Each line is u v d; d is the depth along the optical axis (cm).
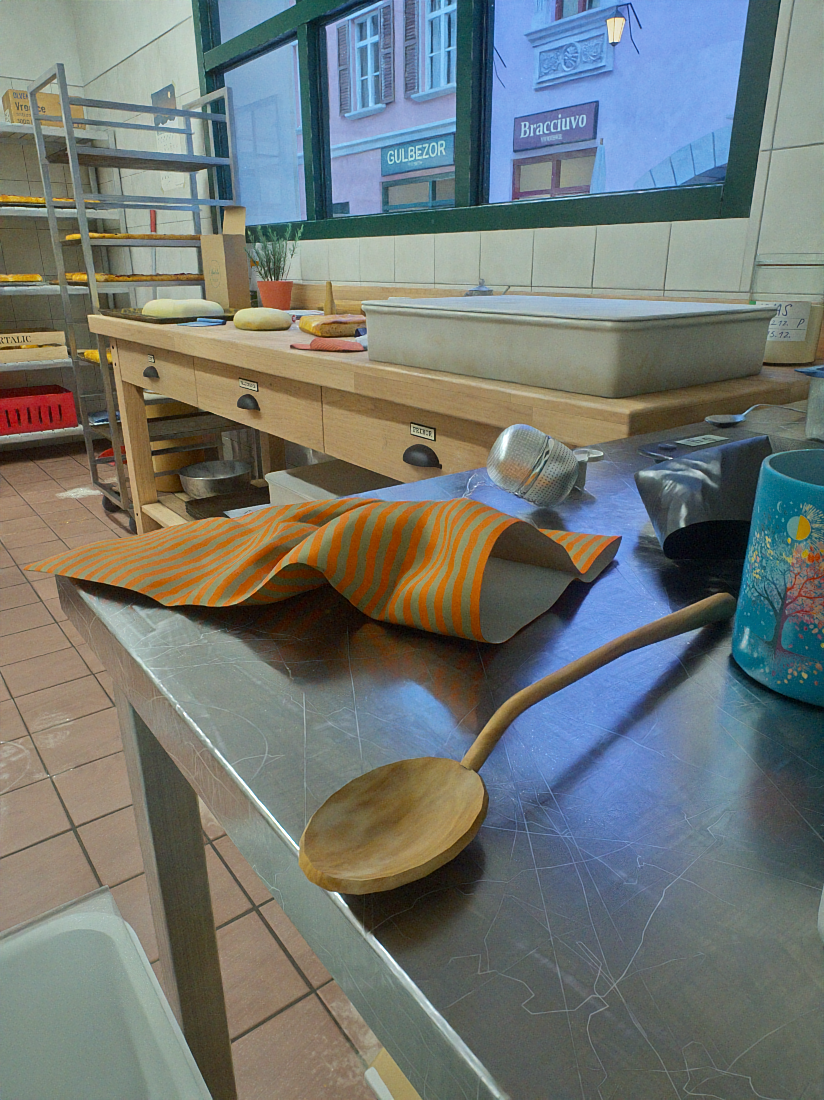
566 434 100.5
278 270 268.6
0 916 131.7
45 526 327.9
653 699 34.6
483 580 44.0
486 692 35.2
